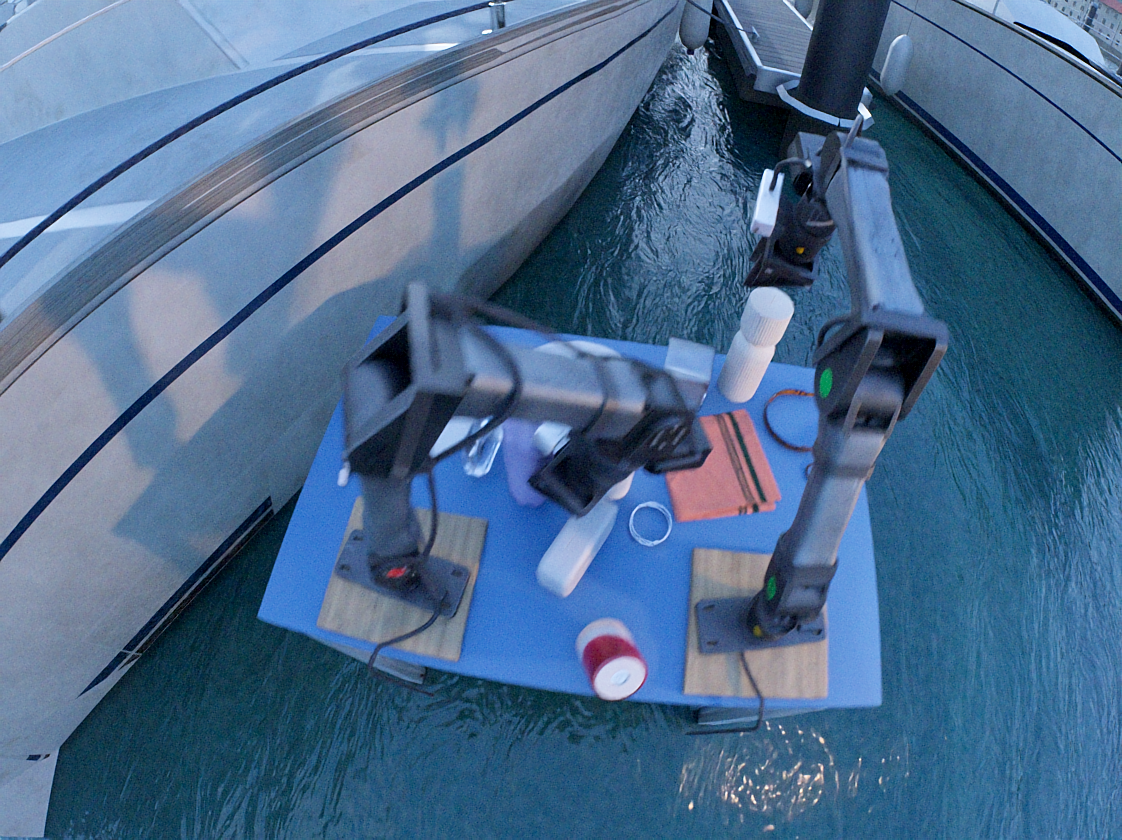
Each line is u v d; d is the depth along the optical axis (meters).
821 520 0.503
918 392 0.419
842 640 0.653
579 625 0.680
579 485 0.614
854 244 0.400
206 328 0.798
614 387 0.441
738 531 0.756
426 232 1.282
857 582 0.701
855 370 0.411
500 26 1.035
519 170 1.527
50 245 0.592
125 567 0.963
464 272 1.648
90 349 0.591
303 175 0.780
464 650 0.659
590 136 1.919
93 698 1.178
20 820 0.806
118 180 0.700
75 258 0.558
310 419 1.389
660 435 0.479
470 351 0.375
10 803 0.794
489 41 0.960
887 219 0.431
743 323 0.772
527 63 1.125
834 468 0.473
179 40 0.945
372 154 0.899
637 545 0.746
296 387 1.209
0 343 0.445
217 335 0.835
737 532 0.755
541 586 0.712
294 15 1.115
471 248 1.577
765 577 0.607
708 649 0.636
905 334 0.390
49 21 0.807
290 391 1.194
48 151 0.909
